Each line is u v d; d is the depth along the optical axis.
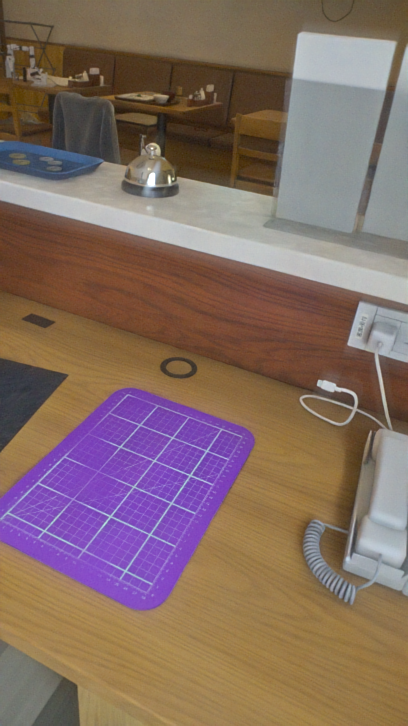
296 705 0.435
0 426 0.687
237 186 3.382
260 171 3.445
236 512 0.602
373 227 0.652
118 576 0.517
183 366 0.847
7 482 0.609
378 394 0.774
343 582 0.526
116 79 4.900
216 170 4.519
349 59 0.544
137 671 0.446
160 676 0.444
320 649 0.476
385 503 0.551
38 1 5.019
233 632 0.482
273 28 4.280
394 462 0.606
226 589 0.518
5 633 0.473
